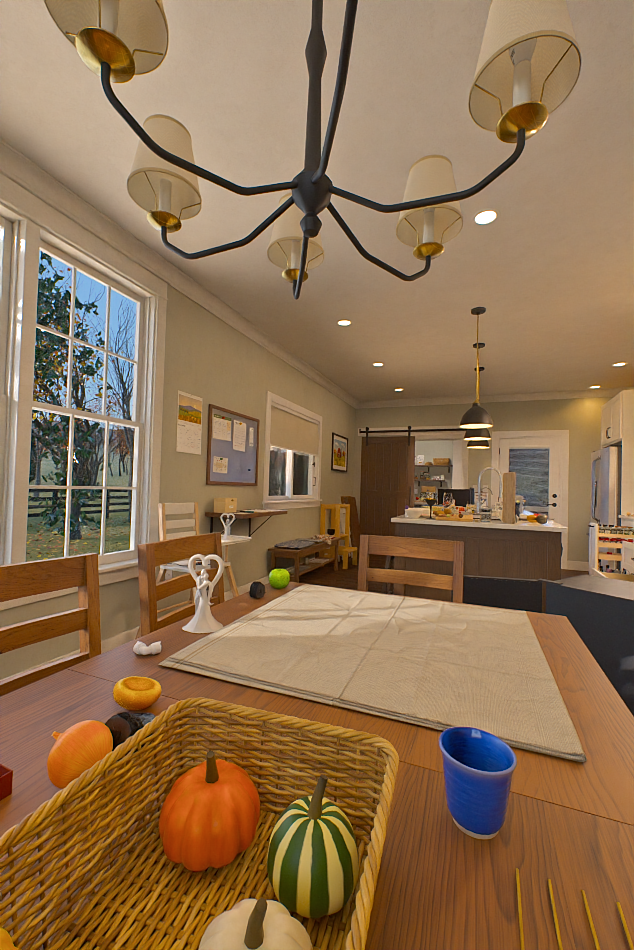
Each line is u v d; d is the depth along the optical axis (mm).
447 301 3475
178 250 752
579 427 6323
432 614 1235
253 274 3124
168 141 728
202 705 516
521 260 2832
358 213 2397
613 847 446
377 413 7526
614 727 678
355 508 7235
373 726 661
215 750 506
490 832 446
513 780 546
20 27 1462
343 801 453
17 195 2075
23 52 1547
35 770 539
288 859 352
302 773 468
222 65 1574
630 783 547
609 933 358
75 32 506
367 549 1699
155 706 701
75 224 2371
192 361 3370
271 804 493
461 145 1906
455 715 683
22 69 1612
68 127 1870
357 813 443
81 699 717
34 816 332
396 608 1286
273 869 362
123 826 455
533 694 761
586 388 6169
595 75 1571
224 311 3709
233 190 574
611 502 5076
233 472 3933
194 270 3090
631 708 1893
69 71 1614
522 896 389
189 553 1497
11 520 2090
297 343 4597
